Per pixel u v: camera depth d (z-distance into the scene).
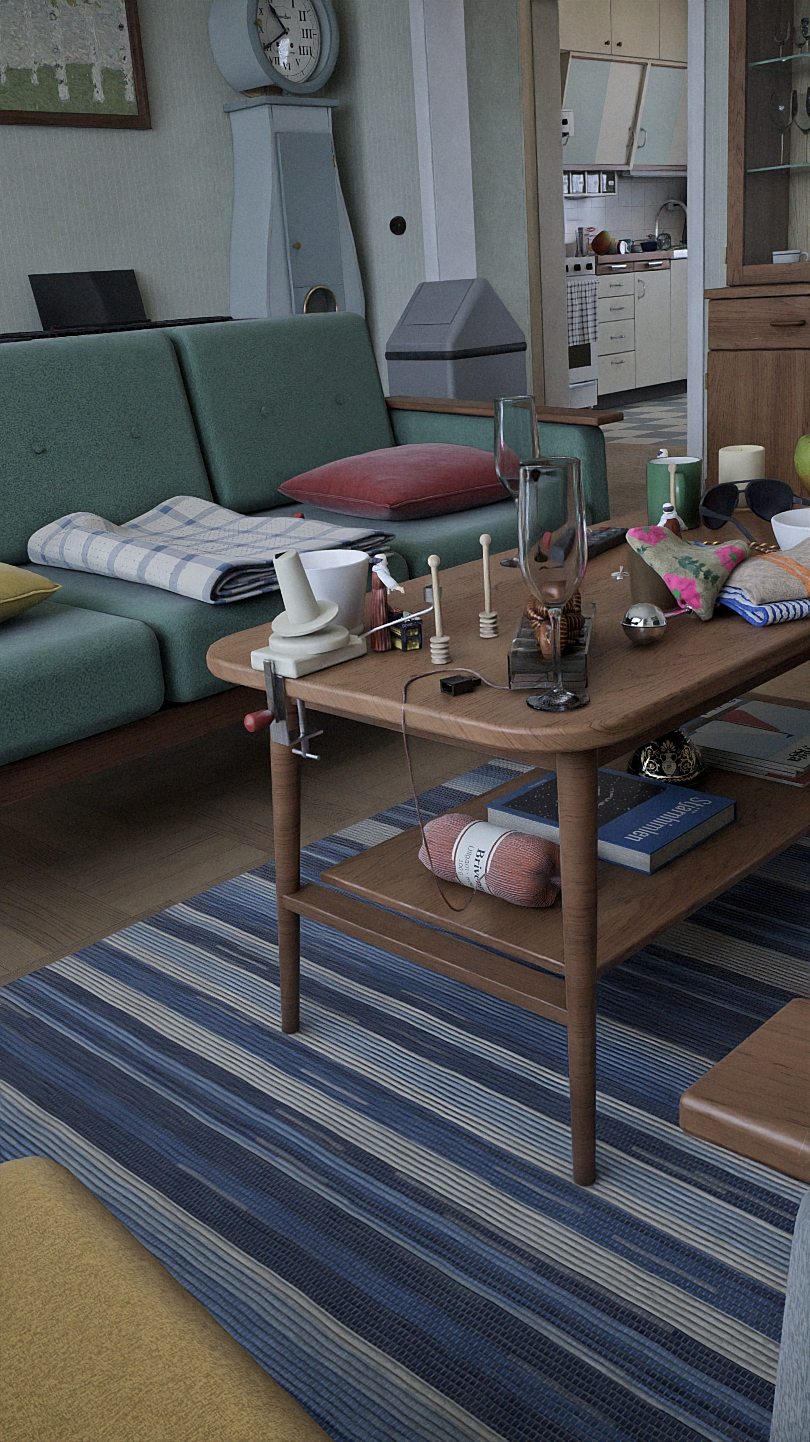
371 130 4.777
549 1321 1.142
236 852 2.146
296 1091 1.493
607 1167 1.330
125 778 2.512
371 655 1.366
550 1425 1.040
